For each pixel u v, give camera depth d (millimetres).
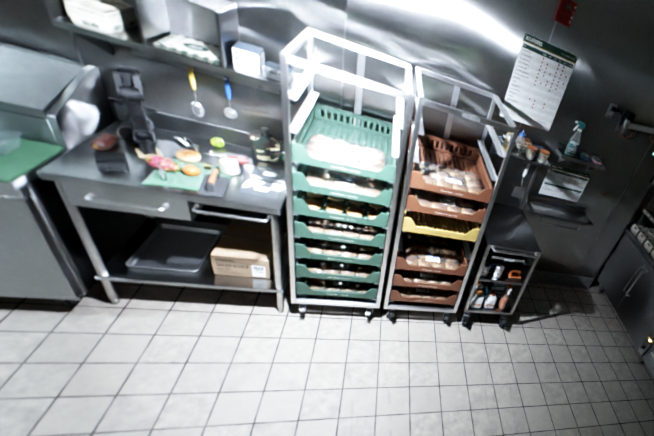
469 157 2782
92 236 2031
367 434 2163
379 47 2219
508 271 3014
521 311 3551
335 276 2434
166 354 2079
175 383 1988
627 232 3805
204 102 2171
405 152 2633
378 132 2493
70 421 1710
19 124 1698
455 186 2273
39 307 2017
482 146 2654
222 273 2329
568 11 2323
